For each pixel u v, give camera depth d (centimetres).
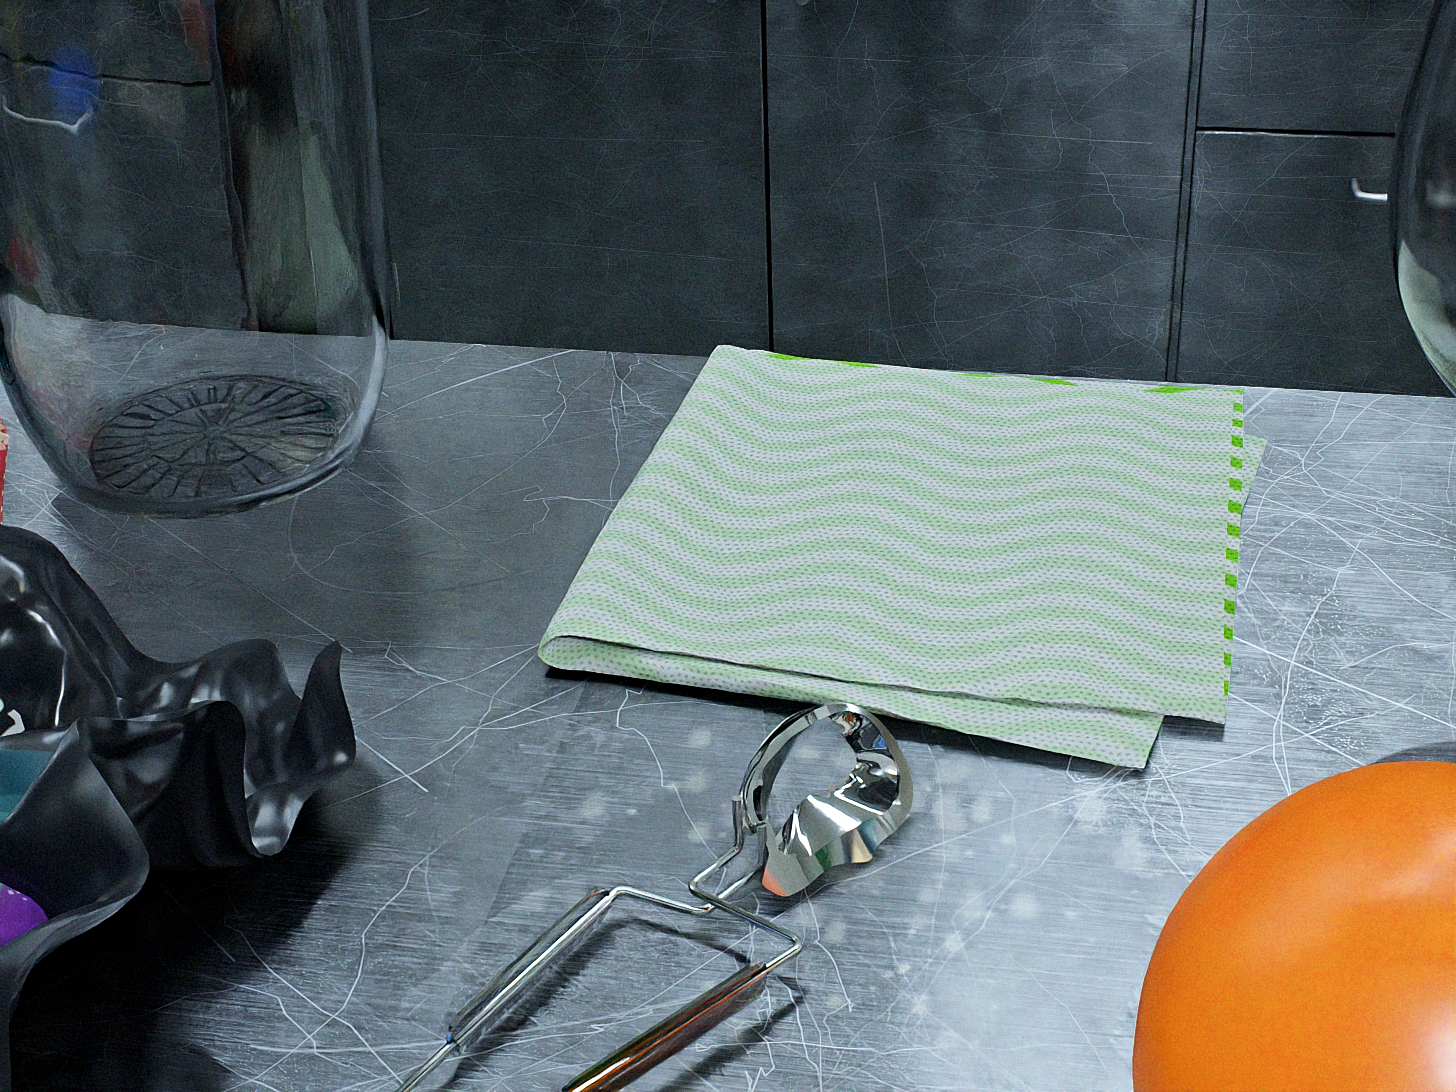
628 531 60.8
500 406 69.2
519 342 227.7
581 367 71.4
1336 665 55.7
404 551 61.9
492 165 218.0
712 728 54.2
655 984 46.5
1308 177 203.4
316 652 57.7
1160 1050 34.6
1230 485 63.0
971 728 53.0
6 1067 41.6
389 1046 45.2
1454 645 56.3
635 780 52.6
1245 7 196.5
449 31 211.6
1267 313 211.0
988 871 49.3
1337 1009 32.1
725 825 51.0
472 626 58.5
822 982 46.4
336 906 49.0
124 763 46.5
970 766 52.6
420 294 227.0
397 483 65.2
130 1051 45.3
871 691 54.4
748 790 48.3
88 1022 46.1
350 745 51.0
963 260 213.9
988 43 202.5
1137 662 55.1
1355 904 32.7
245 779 51.2
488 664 56.9
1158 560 59.4
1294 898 33.4
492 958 47.4
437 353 72.6
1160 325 213.6
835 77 206.8
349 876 49.8
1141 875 49.0
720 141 212.3
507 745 53.9
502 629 58.3
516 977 45.6
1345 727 53.5
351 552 61.9
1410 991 31.7
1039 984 46.1
